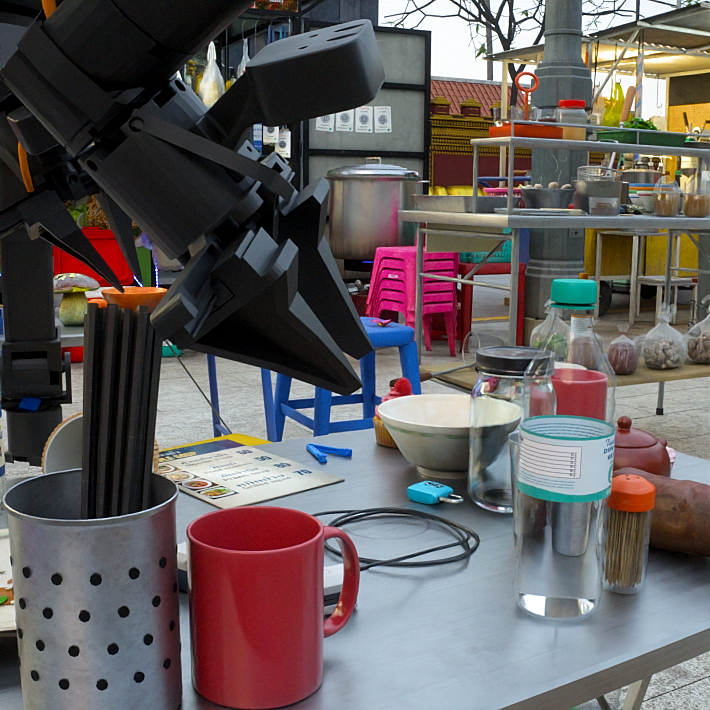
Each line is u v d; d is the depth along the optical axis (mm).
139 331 534
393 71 5410
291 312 395
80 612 483
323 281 449
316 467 1027
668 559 767
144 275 4996
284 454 1077
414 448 971
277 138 5201
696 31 5706
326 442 1131
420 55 5460
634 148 2639
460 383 2825
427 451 963
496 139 2505
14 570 500
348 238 4982
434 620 657
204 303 367
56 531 476
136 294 2131
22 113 600
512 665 592
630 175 6055
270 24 5451
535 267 5121
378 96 5399
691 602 683
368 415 2970
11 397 989
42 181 656
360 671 584
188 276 375
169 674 521
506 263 5000
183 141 378
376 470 1018
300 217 438
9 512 488
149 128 376
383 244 4958
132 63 361
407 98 5472
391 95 5429
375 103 5399
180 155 382
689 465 1042
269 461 1038
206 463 1027
